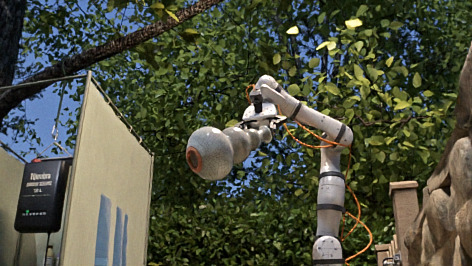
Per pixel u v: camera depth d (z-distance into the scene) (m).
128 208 2.791
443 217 1.073
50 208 2.657
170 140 4.502
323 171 1.693
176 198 4.733
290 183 4.160
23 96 3.311
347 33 3.305
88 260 2.241
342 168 3.893
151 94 4.556
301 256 3.082
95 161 2.427
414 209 1.792
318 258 1.518
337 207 1.610
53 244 3.119
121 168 2.732
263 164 3.868
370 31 3.216
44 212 2.651
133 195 2.883
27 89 3.259
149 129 4.070
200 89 4.548
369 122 3.265
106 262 2.333
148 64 3.511
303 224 3.213
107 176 2.553
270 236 3.176
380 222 3.340
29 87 3.244
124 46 3.054
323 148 1.756
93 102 2.451
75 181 2.196
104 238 2.379
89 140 2.372
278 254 3.269
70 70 3.142
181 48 5.303
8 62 3.809
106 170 2.549
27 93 3.288
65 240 2.033
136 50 3.634
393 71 3.268
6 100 3.326
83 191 2.263
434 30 6.527
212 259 3.452
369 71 2.884
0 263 2.956
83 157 2.294
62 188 2.733
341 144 1.686
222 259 3.238
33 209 2.678
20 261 3.104
